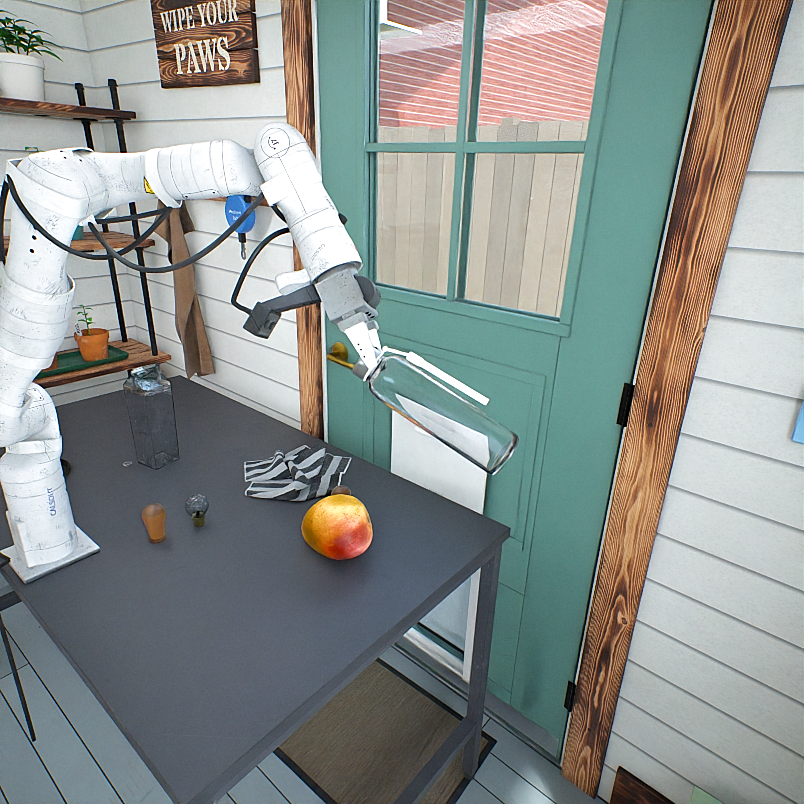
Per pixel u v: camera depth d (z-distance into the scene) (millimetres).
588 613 1332
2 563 1035
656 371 1056
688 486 1096
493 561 1216
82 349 2144
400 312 1461
